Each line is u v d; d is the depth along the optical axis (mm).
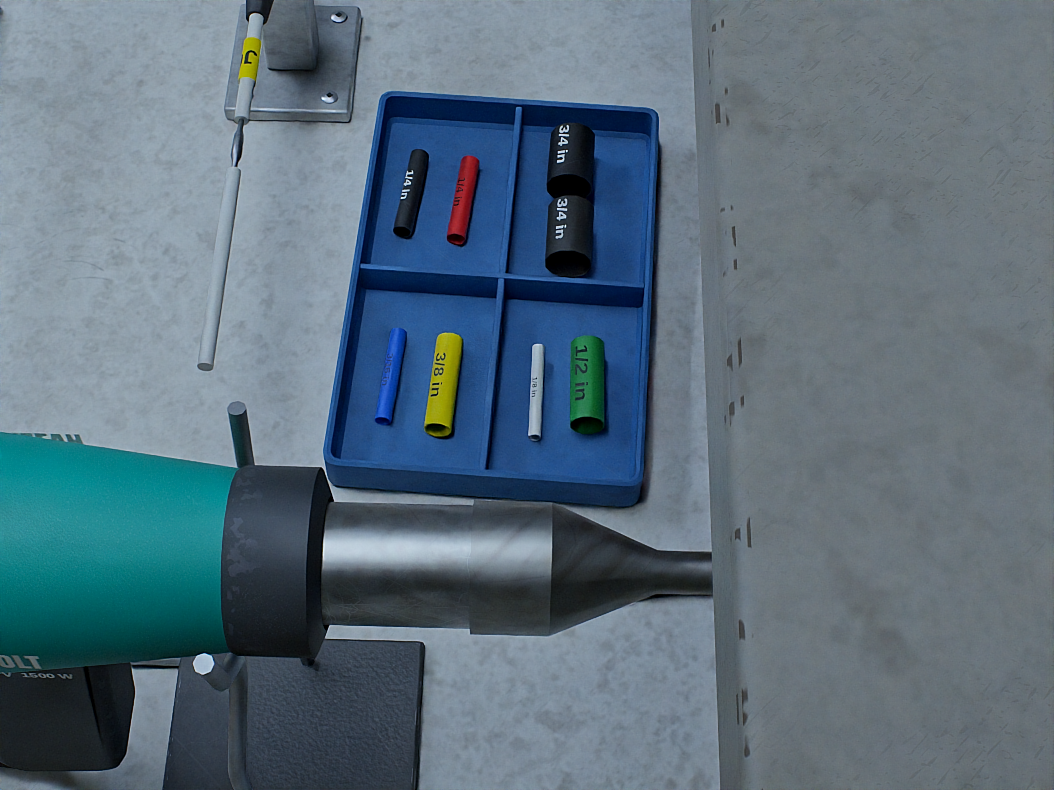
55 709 534
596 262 758
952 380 188
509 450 707
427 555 461
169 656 468
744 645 172
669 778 638
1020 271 196
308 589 452
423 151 779
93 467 461
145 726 646
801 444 184
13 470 456
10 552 445
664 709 652
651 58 828
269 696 647
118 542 449
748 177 203
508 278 734
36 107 807
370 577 460
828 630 173
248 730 640
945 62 213
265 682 650
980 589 175
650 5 847
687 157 795
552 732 647
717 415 195
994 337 192
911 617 173
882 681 170
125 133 799
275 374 730
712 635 669
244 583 451
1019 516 180
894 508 180
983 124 208
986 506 180
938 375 189
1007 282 196
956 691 169
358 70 821
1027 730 167
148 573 449
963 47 215
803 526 179
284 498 458
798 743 166
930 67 213
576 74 822
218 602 453
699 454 712
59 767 582
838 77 212
